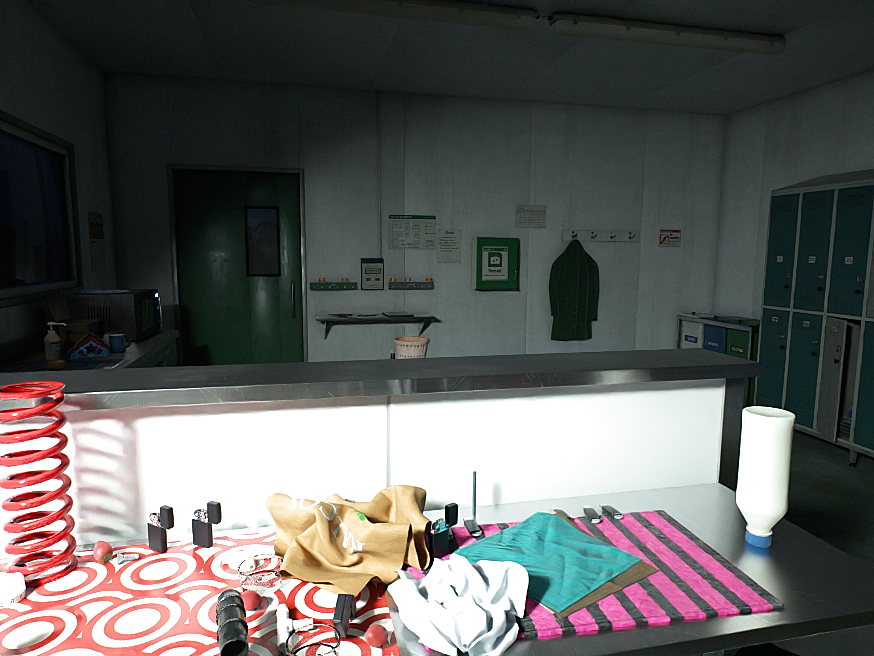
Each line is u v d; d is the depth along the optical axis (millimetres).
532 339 5636
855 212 3998
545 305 5622
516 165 5380
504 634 636
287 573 736
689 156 5774
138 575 764
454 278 5380
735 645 662
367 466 949
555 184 5490
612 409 1040
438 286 5355
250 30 3645
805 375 4425
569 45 3869
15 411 711
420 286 5259
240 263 4992
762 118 5359
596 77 4575
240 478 904
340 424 930
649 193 5725
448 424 972
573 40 3776
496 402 987
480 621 634
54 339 2949
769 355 4759
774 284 4692
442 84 4799
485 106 5244
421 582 744
